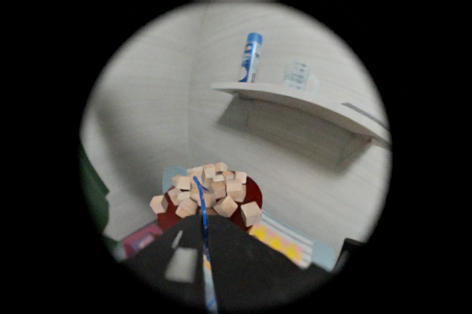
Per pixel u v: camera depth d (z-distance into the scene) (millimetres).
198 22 303
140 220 592
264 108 347
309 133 274
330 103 117
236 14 207
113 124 286
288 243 269
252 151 444
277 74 267
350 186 205
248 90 220
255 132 405
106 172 304
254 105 367
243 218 129
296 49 186
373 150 130
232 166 555
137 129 425
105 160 290
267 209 489
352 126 127
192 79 549
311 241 263
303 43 161
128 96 300
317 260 184
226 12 218
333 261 156
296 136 306
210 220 63
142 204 593
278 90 171
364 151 155
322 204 291
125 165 417
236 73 358
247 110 389
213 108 511
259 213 117
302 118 274
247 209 126
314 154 280
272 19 160
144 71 301
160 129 563
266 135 379
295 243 266
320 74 181
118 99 260
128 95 298
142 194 579
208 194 152
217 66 400
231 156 536
